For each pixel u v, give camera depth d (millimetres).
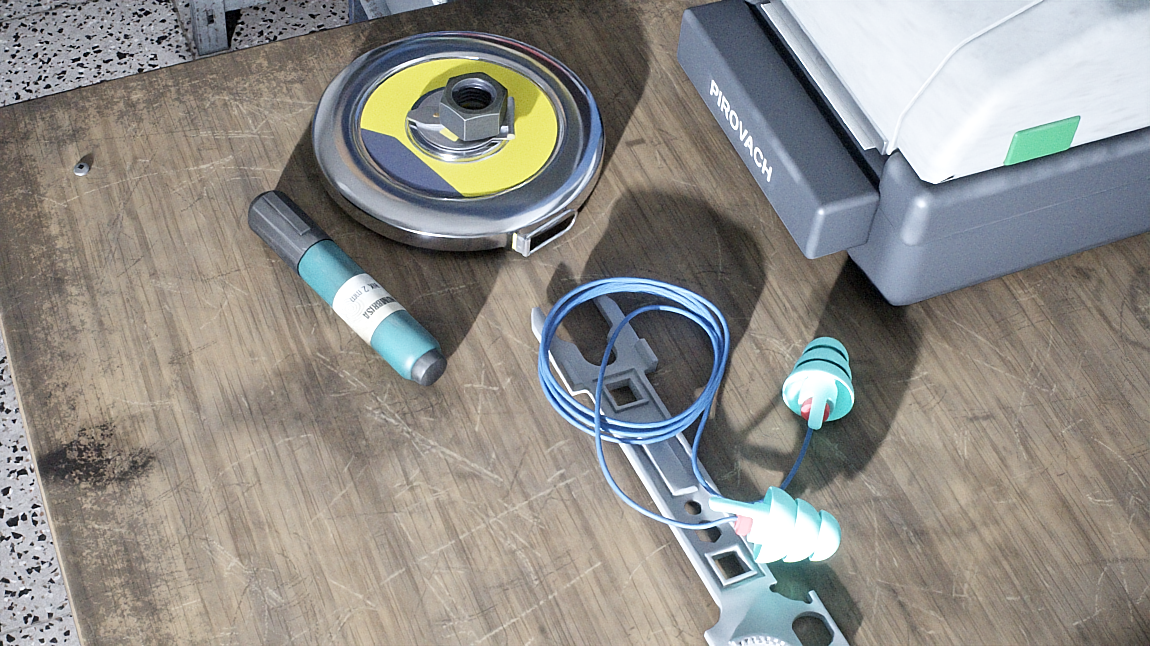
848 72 728
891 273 732
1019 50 665
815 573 668
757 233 784
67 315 725
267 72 832
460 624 643
